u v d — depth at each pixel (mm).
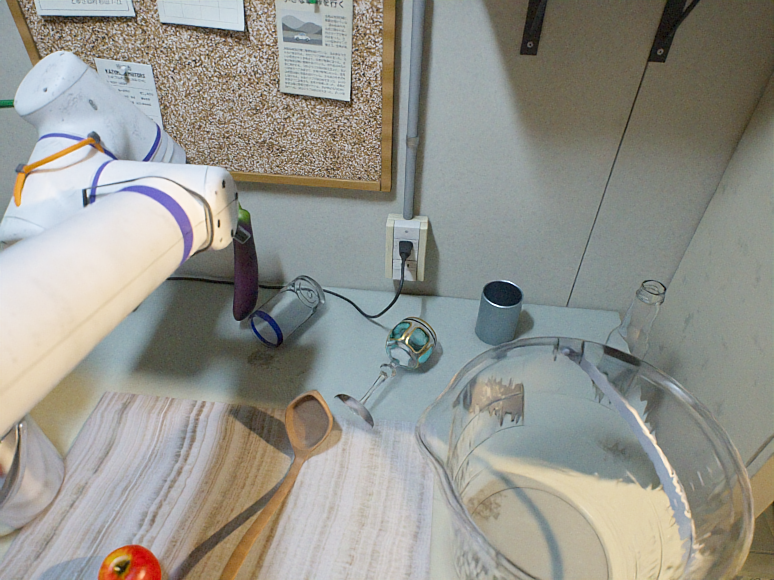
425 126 879
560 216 964
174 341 1006
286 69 827
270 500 760
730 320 816
